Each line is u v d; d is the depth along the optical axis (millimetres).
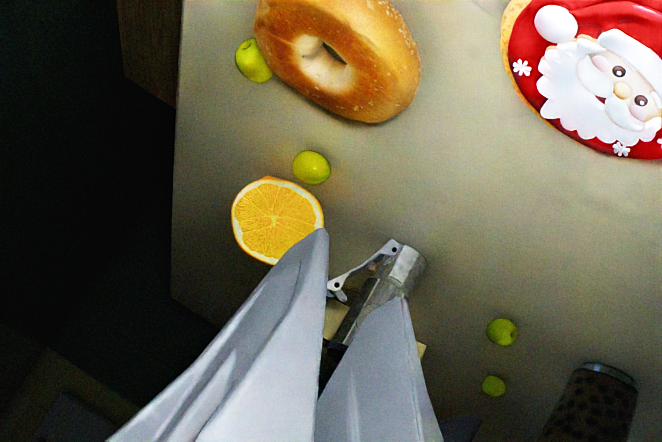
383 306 165
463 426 546
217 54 380
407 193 404
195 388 135
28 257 1515
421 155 358
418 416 135
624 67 210
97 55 1213
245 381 98
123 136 1691
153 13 960
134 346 2309
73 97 1226
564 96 236
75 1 991
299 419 102
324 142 404
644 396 475
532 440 777
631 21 191
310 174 408
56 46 1027
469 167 342
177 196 674
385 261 468
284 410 100
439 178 368
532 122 284
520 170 320
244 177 526
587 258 354
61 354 2224
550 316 444
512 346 533
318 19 257
